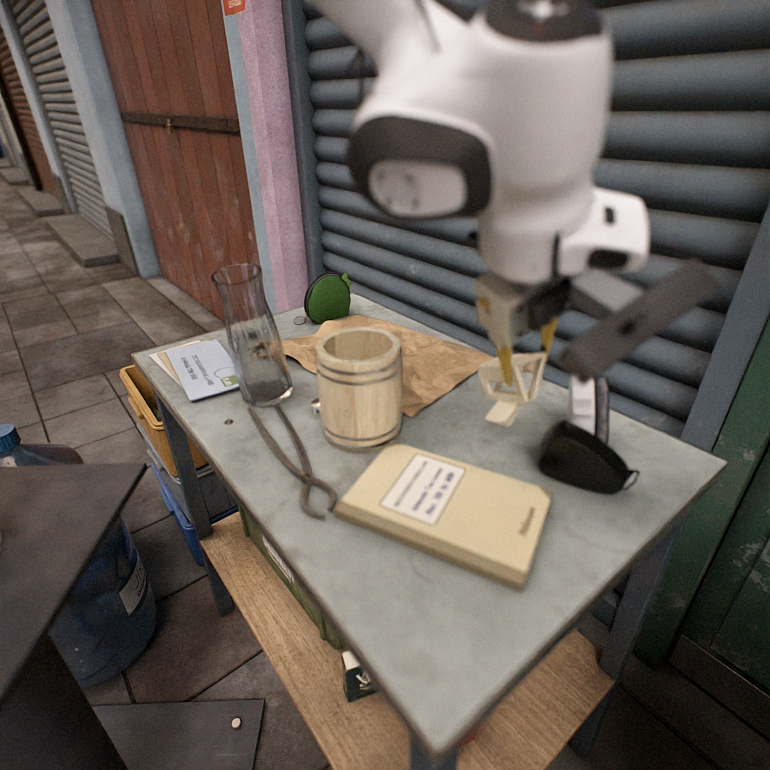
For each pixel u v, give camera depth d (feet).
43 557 1.755
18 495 2.033
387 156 1.075
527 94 0.936
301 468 2.036
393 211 1.206
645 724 3.436
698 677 3.588
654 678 3.697
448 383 2.592
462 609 1.467
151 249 11.972
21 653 1.454
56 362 8.339
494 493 1.828
